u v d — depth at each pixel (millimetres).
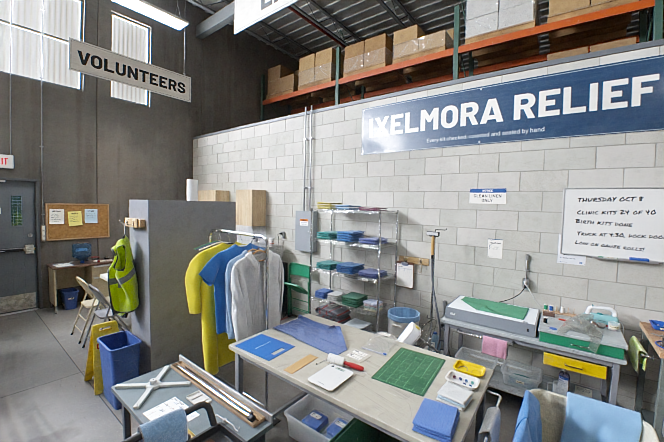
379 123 3956
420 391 1575
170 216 2810
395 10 6285
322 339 2168
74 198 5144
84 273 5253
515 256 3071
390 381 1662
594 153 2668
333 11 6823
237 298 2281
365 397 1522
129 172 5808
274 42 7545
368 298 4135
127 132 5743
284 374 1724
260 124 5365
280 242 5147
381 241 3720
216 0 6481
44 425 2331
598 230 2659
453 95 3386
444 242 3501
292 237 4978
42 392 2739
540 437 1532
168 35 6233
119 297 2737
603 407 1458
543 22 6937
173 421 1182
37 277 4816
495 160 3158
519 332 2566
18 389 2758
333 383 1607
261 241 5429
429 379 1687
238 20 1971
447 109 3431
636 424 1371
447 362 1881
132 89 5867
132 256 2841
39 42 4731
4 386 2787
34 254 4797
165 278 2797
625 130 2529
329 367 1766
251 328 2388
